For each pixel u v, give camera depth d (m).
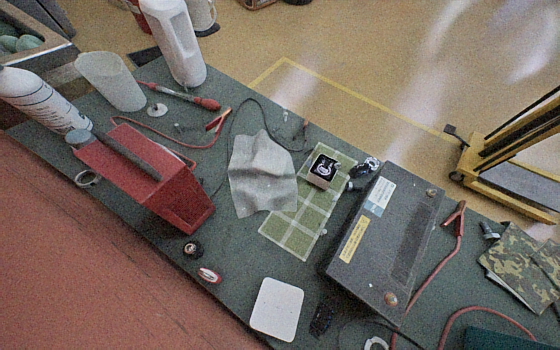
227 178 0.687
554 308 0.582
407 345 0.518
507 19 2.926
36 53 0.772
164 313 0.298
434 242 0.639
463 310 0.556
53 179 0.579
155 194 0.377
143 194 0.368
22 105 0.595
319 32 2.580
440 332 0.536
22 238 0.246
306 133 0.772
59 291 0.204
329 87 2.135
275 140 0.767
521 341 0.433
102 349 0.178
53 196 0.445
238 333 0.457
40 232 0.280
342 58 2.374
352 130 1.887
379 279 0.449
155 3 0.650
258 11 2.690
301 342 0.503
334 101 2.045
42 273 0.213
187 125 0.776
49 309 0.180
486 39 2.703
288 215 0.642
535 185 1.619
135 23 2.355
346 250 0.471
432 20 2.860
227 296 0.534
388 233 0.497
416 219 0.517
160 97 0.830
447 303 0.567
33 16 1.492
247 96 0.870
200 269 0.520
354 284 0.440
